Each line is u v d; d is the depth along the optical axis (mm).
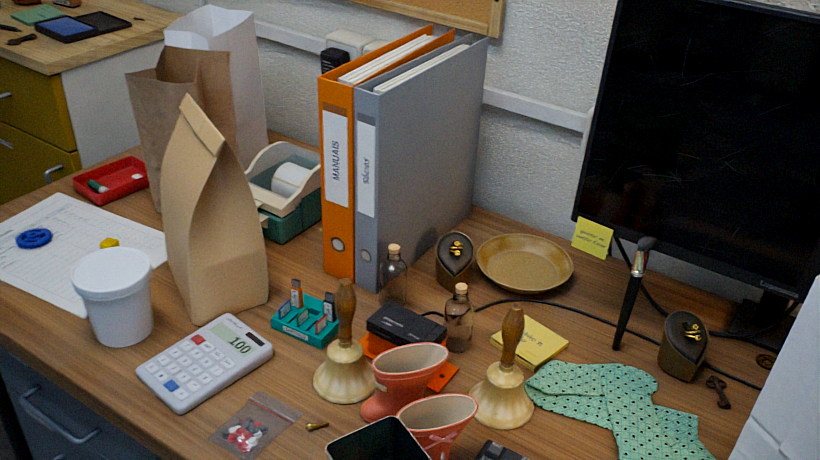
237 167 930
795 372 722
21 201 1244
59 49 1347
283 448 836
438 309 1053
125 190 1264
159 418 865
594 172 948
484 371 953
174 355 929
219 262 973
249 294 1023
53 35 1382
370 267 1055
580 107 1130
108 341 955
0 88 1435
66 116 1365
